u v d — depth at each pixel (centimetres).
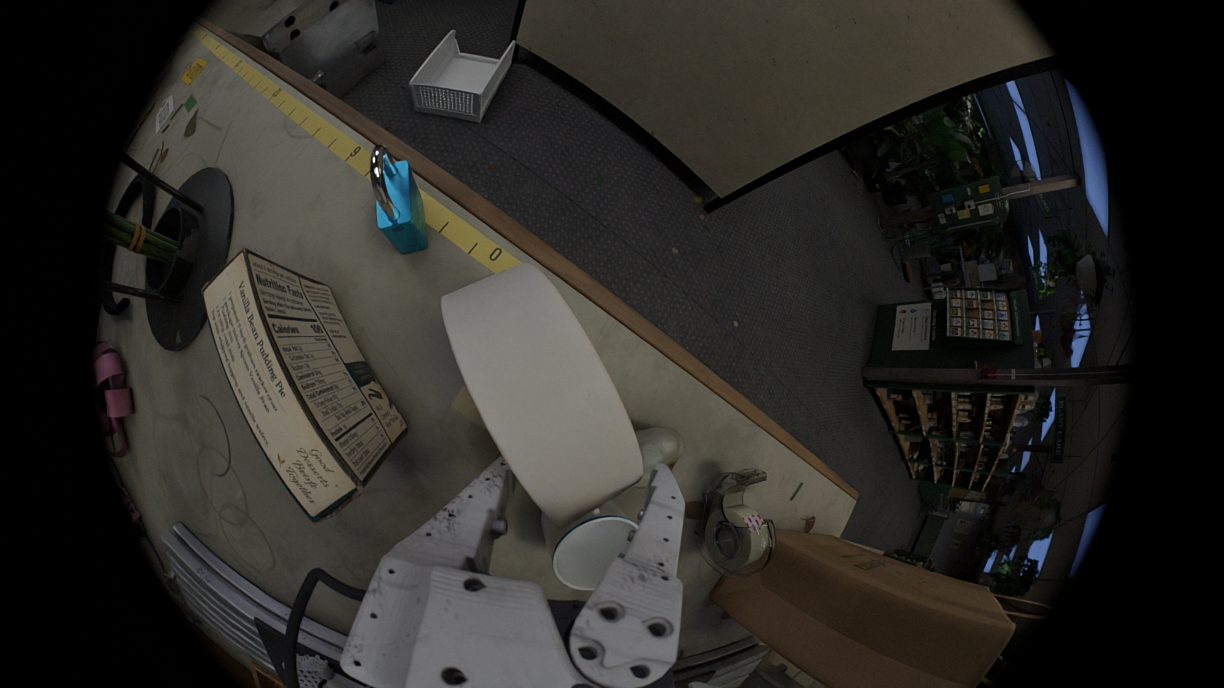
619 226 122.0
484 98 92.5
